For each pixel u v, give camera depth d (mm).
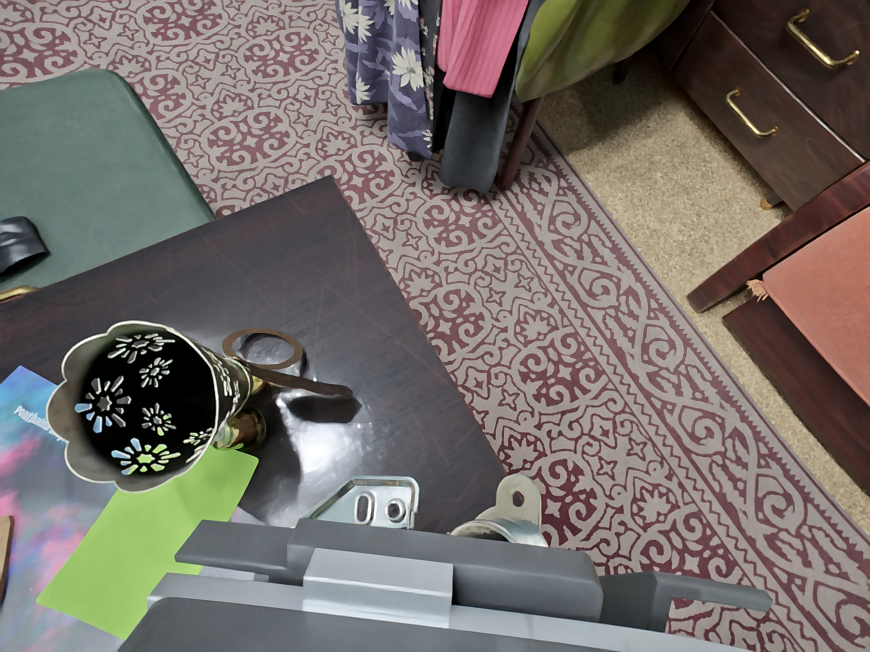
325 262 411
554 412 990
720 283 970
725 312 1104
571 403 999
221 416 238
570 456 962
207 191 1102
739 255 904
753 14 1001
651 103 1300
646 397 1016
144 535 331
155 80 1194
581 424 986
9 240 558
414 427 370
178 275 397
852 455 948
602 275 1106
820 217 762
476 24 706
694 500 952
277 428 362
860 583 929
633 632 83
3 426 349
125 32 1235
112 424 256
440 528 347
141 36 1235
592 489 944
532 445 964
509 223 1135
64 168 619
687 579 95
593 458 965
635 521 931
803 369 947
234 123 1170
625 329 1065
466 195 1152
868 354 795
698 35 1107
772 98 1031
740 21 1025
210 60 1228
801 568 927
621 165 1223
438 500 354
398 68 840
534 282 1087
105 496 338
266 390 371
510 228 1130
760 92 1046
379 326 395
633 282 1106
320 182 437
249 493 346
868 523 972
